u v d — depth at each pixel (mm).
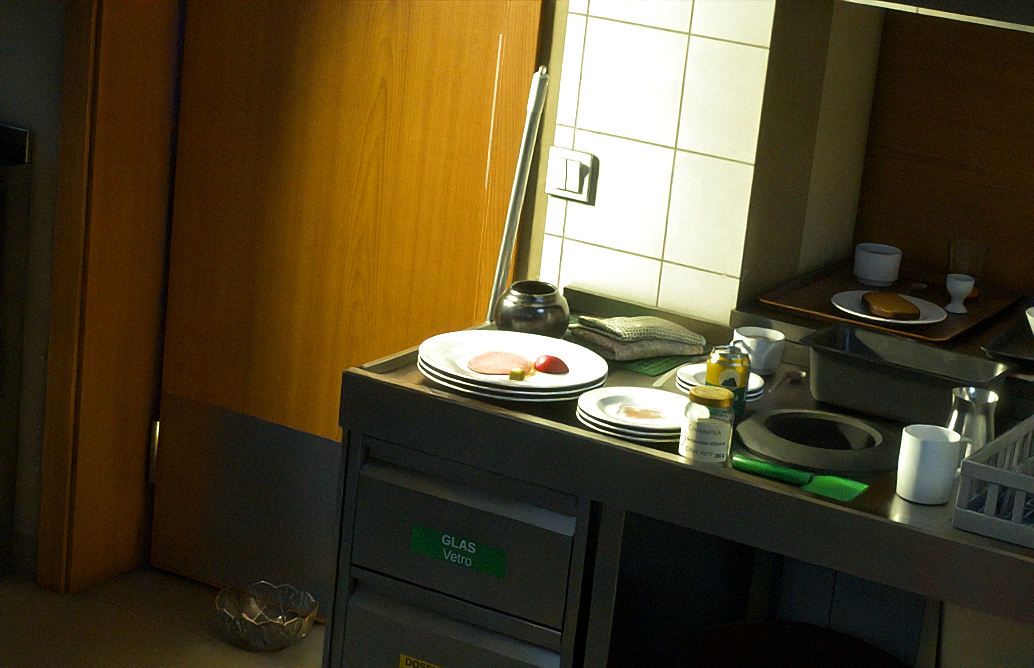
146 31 4911
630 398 3733
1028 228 4432
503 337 3950
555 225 4342
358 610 3835
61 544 5070
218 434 5121
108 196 4921
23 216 4956
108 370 5048
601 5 4216
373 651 3835
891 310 4149
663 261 4244
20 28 4897
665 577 3887
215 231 5030
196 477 5173
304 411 4997
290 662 4882
